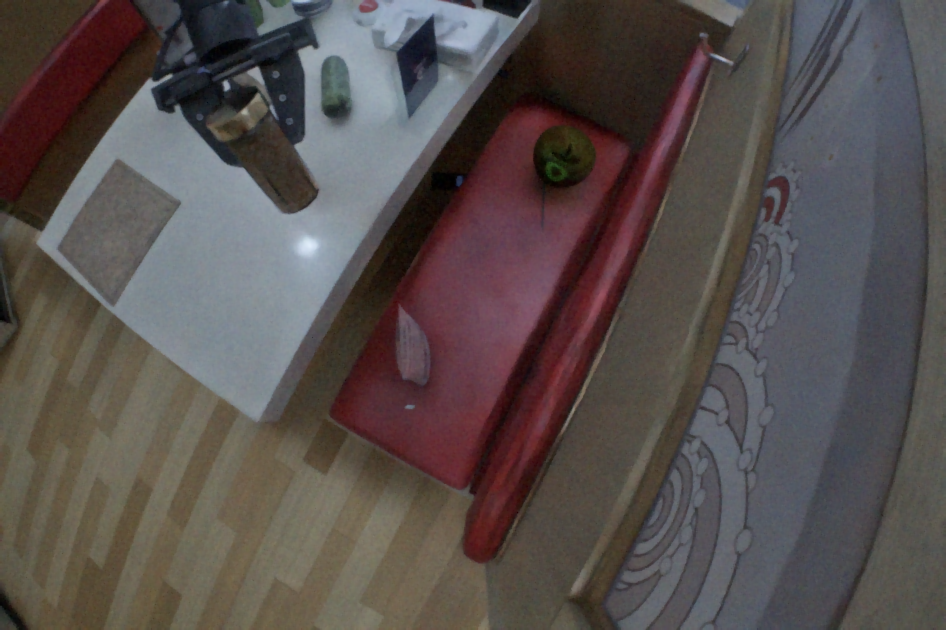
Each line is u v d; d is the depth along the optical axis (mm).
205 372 553
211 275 582
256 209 605
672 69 732
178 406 1218
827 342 161
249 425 1214
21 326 1254
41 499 1120
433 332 858
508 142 948
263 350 562
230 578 1114
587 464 356
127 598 1072
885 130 157
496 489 471
